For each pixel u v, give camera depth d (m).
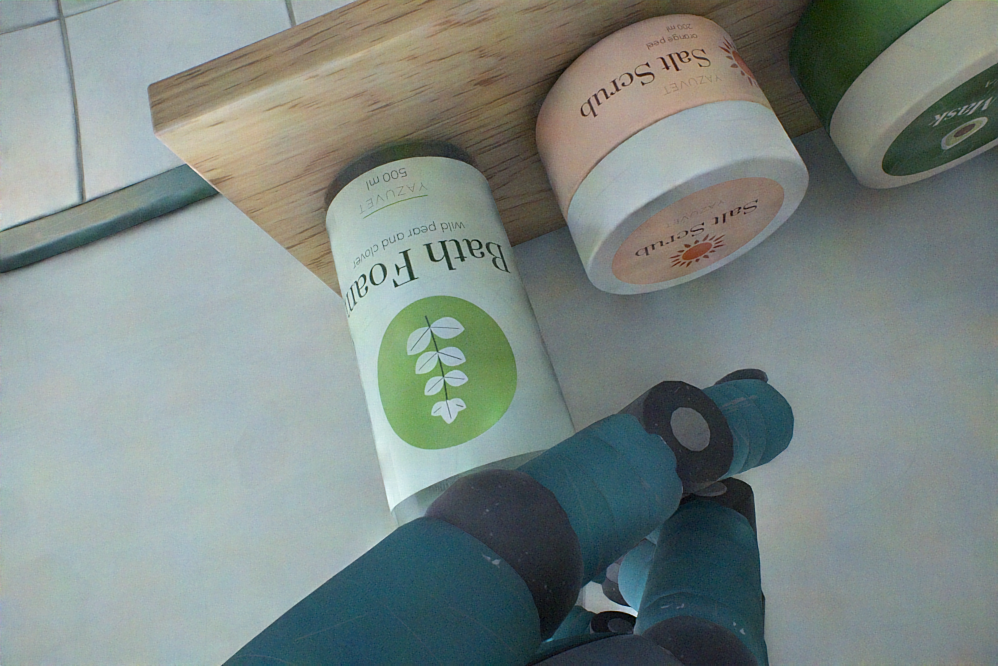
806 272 0.305
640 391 0.301
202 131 0.210
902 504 0.266
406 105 0.227
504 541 0.075
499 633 0.066
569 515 0.082
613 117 0.215
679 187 0.202
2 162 0.418
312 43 0.206
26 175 0.411
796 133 0.324
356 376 0.332
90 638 0.312
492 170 0.274
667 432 0.096
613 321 0.315
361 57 0.203
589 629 0.149
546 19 0.212
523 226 0.322
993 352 0.279
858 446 0.276
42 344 0.376
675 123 0.206
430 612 0.064
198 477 0.330
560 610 0.077
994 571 0.254
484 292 0.216
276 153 0.228
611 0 0.213
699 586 0.086
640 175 0.206
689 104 0.208
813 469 0.276
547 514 0.079
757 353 0.297
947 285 0.291
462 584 0.068
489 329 0.209
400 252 0.218
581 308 0.321
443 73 0.219
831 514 0.269
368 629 0.062
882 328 0.290
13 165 0.416
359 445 0.319
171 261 0.379
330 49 0.204
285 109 0.212
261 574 0.307
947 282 0.292
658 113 0.209
